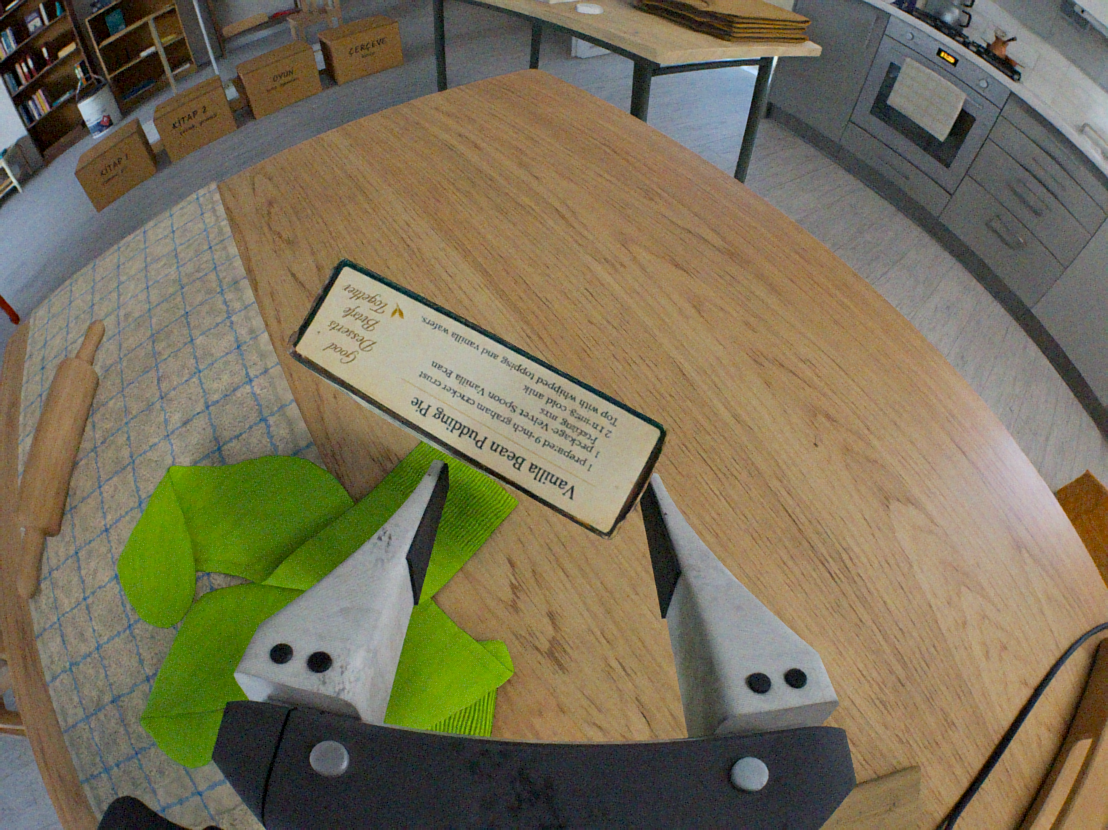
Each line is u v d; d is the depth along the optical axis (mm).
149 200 1688
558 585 240
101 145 1555
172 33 2461
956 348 1344
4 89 1494
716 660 78
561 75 2197
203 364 298
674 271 356
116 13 1840
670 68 767
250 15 2855
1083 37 616
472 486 263
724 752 55
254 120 2024
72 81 2041
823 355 322
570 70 2244
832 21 1396
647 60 680
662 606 110
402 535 108
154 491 235
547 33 2640
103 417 273
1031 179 1067
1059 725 167
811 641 224
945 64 1110
